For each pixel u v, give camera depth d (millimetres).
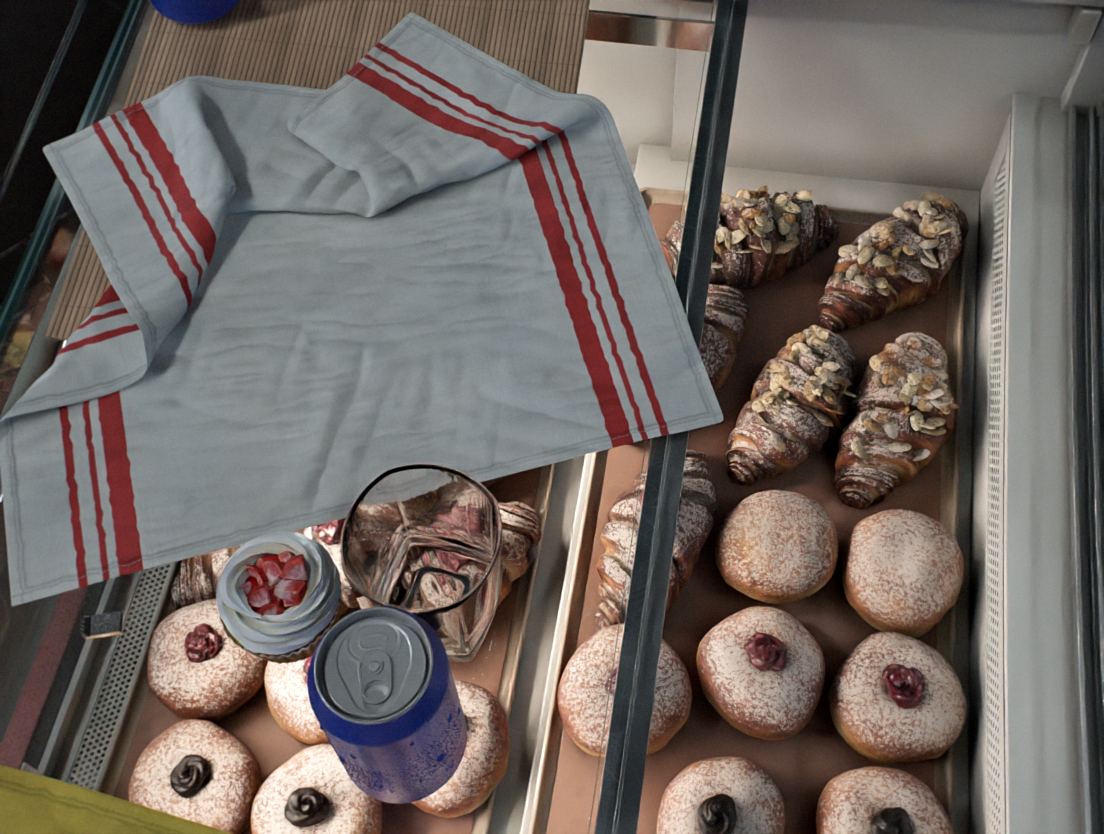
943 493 1099
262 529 818
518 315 882
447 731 686
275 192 922
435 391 859
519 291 891
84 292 900
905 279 1144
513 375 861
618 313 885
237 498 828
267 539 767
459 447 841
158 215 926
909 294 1158
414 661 653
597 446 839
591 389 858
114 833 737
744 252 1150
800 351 1106
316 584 755
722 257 1162
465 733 737
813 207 1182
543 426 846
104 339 878
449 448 841
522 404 854
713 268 1164
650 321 881
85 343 876
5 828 740
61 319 891
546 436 843
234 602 743
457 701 699
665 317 883
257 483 833
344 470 835
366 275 900
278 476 835
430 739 670
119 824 739
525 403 854
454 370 864
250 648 749
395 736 645
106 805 744
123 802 745
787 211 1166
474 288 893
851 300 1146
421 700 645
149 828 738
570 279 897
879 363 1097
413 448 841
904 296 1160
